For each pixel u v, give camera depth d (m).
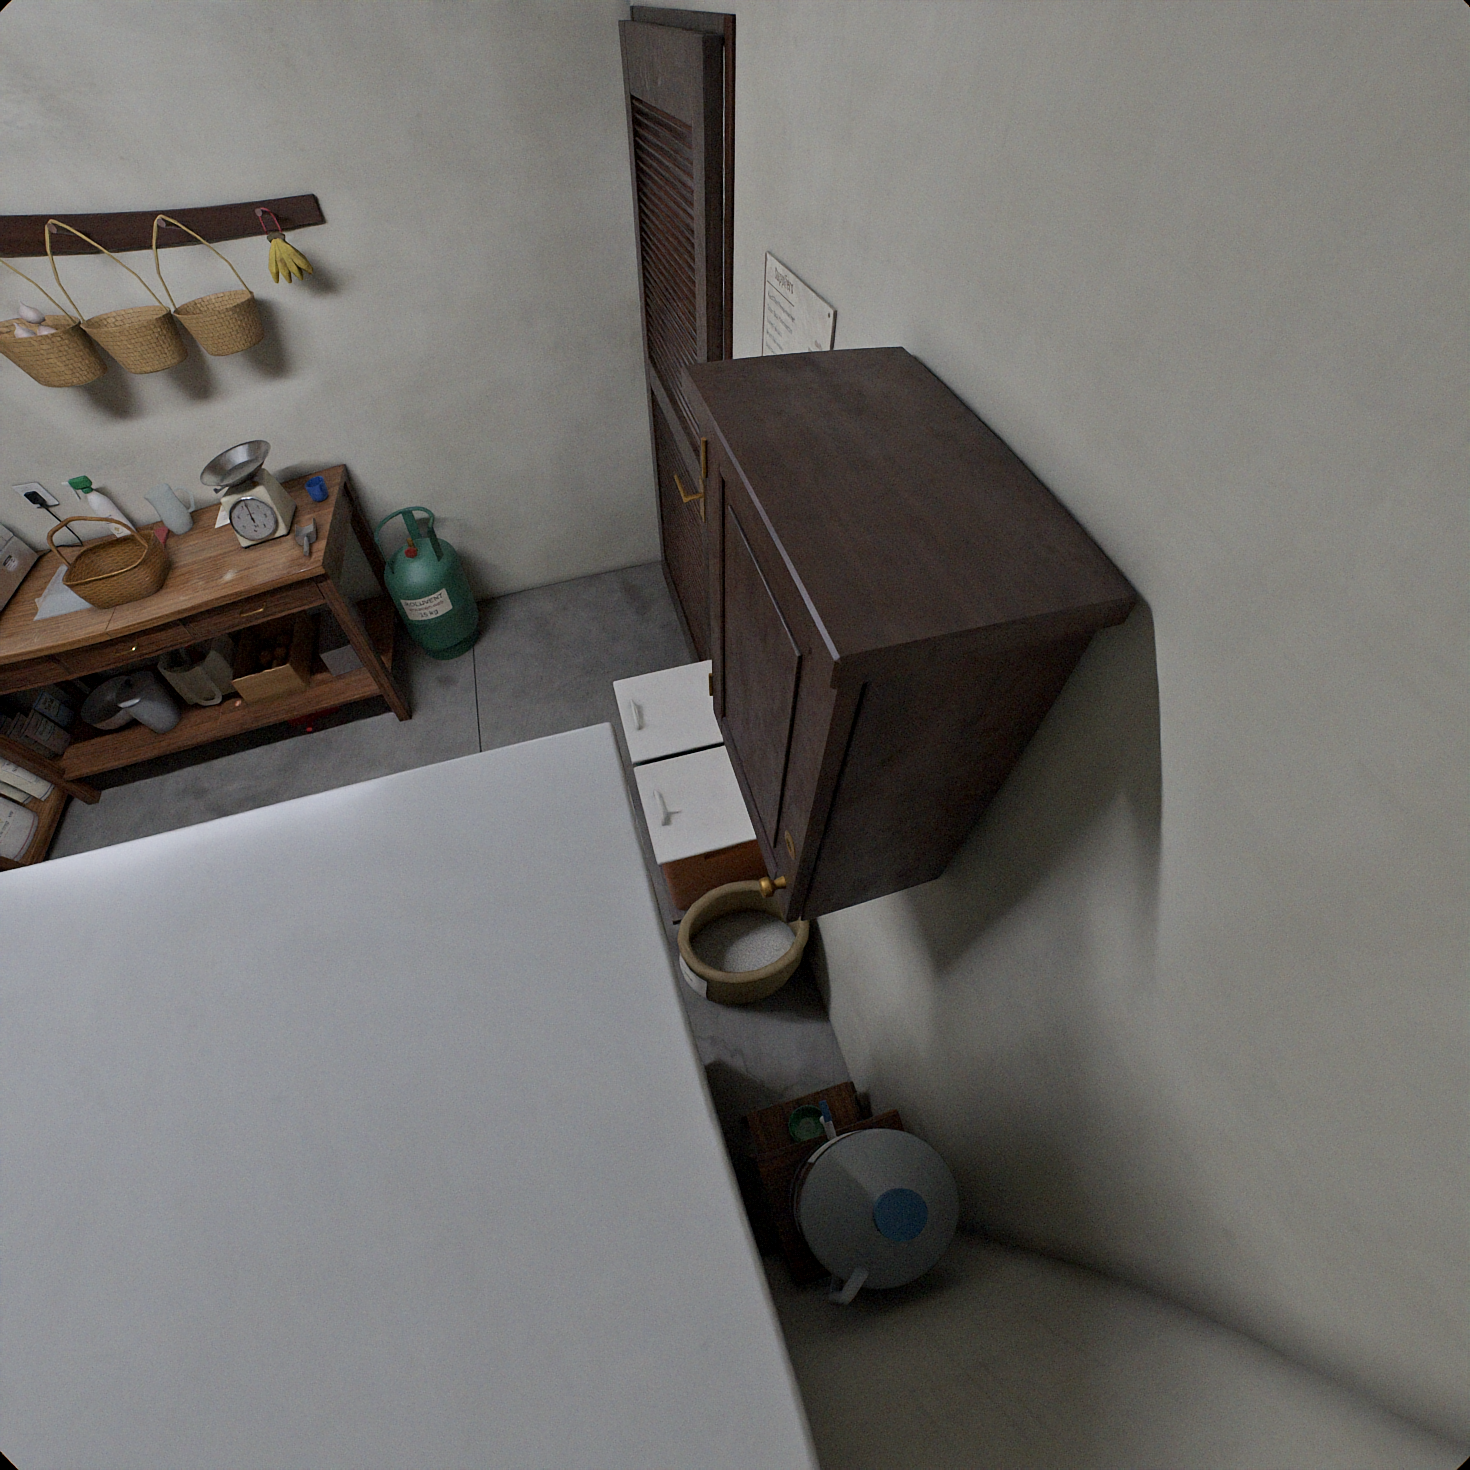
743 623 0.737
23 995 0.344
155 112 1.298
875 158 0.612
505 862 0.416
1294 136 0.268
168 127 1.319
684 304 2.044
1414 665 0.274
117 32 1.206
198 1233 0.280
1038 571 0.462
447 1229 0.291
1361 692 0.303
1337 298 0.267
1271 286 0.293
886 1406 0.552
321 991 0.361
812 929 1.916
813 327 0.900
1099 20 0.340
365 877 0.406
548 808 0.439
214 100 1.307
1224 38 0.285
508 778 0.451
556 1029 0.359
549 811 0.438
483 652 2.780
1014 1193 0.882
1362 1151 0.343
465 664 2.742
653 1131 0.329
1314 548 0.312
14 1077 0.318
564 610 2.918
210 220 1.450
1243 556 0.363
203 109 1.313
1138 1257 0.589
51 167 1.319
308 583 1.912
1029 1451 0.427
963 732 0.584
